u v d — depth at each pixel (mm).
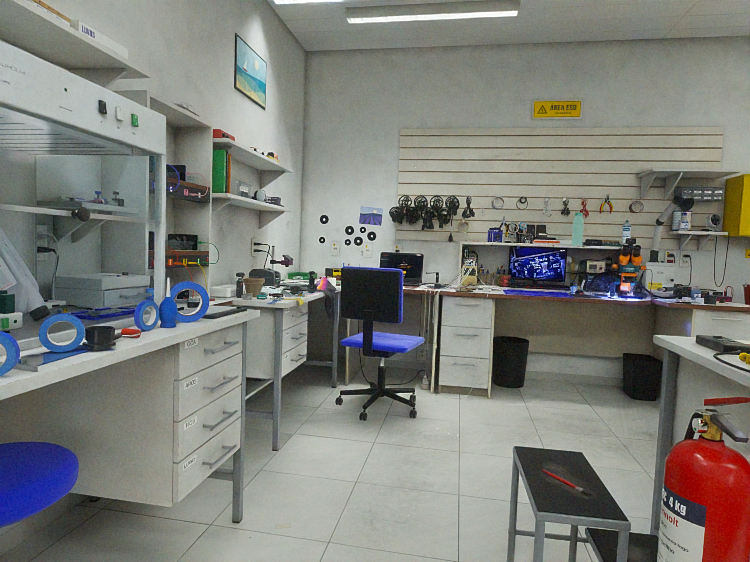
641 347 3796
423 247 4133
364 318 2892
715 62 3662
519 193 3950
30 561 1541
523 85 3915
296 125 4072
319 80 4212
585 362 3951
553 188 3901
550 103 3877
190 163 2359
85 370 955
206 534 1719
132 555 1591
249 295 2428
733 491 861
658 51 3726
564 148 3882
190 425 1424
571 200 3882
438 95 4039
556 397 3541
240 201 2742
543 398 3503
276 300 2397
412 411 2971
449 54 4005
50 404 1434
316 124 4239
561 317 3891
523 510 1963
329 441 2583
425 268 4140
